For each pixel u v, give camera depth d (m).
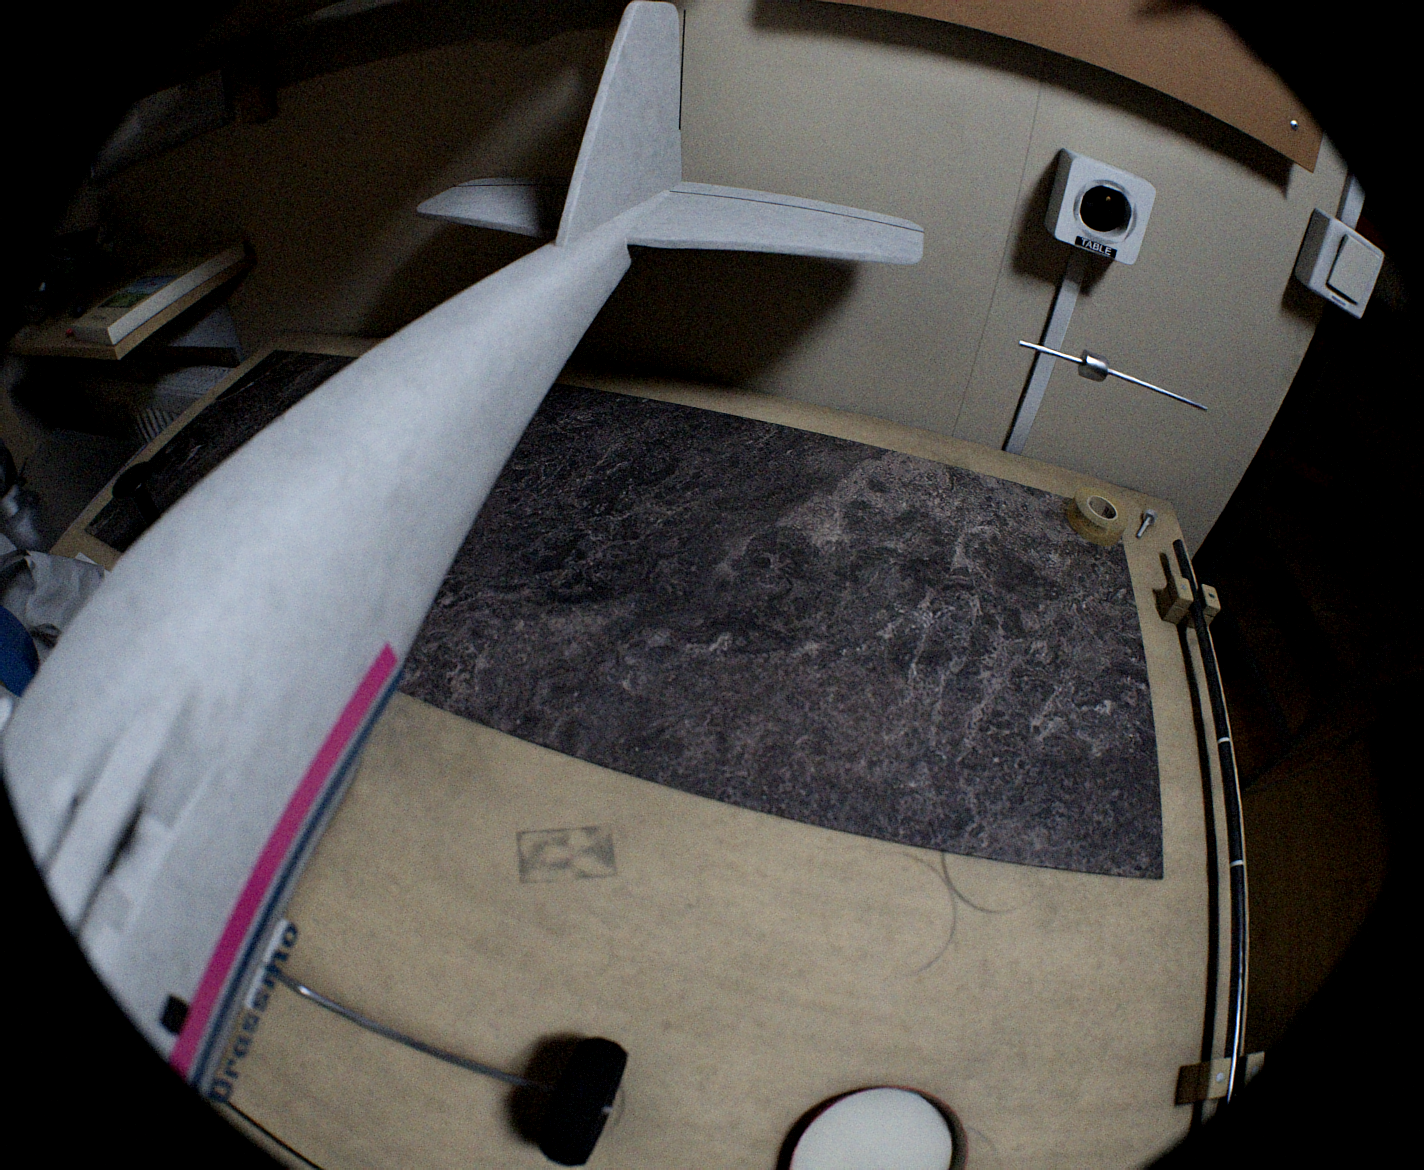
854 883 0.301
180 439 0.530
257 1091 0.180
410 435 0.202
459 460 0.231
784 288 0.533
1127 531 0.501
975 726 0.364
